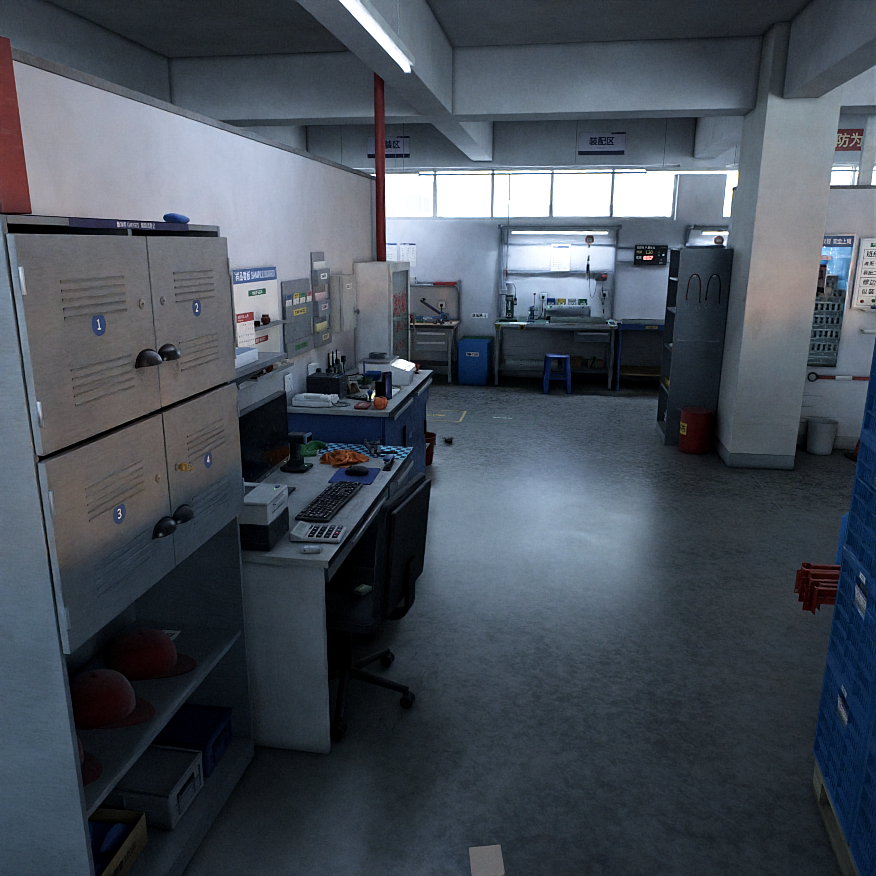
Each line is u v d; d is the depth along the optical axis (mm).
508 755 2610
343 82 6104
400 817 2326
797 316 5638
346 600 2734
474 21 5208
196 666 2250
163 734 2403
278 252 3681
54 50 4907
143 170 2478
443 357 10098
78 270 1505
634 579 3984
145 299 1752
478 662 3188
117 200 2342
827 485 5558
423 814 2338
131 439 1721
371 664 3169
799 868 2143
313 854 2183
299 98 6193
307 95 6177
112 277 1616
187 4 4867
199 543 2078
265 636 2533
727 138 7299
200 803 2276
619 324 8898
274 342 3639
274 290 3608
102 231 1750
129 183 2402
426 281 9882
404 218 9840
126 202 2390
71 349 1495
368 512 2889
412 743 2670
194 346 1994
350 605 2705
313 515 2753
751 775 2517
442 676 3083
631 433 7055
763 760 2591
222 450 2194
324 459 3462
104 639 2356
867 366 6347
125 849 2008
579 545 4430
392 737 2702
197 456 2042
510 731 2738
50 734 1595
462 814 2339
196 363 2012
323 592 2466
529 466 5994
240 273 3219
